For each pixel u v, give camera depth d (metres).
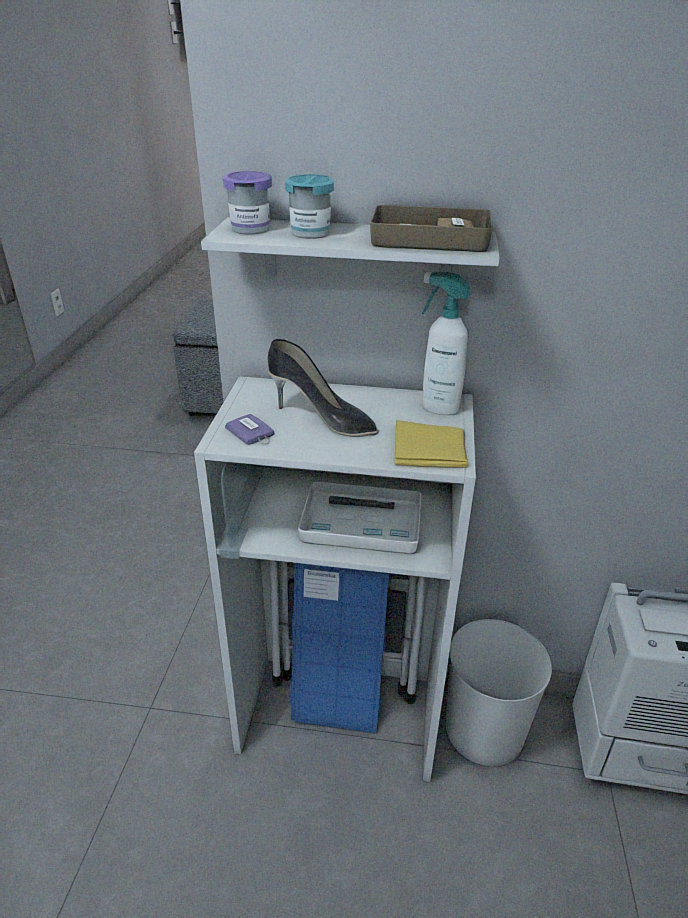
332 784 1.644
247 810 1.591
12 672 1.912
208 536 1.298
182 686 1.874
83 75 3.548
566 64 1.053
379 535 1.347
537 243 1.205
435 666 1.525
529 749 1.727
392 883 1.465
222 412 1.305
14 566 2.268
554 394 1.365
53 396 3.246
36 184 3.212
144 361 3.577
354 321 1.340
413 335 1.338
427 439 1.215
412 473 1.144
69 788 1.634
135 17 4.071
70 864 1.495
